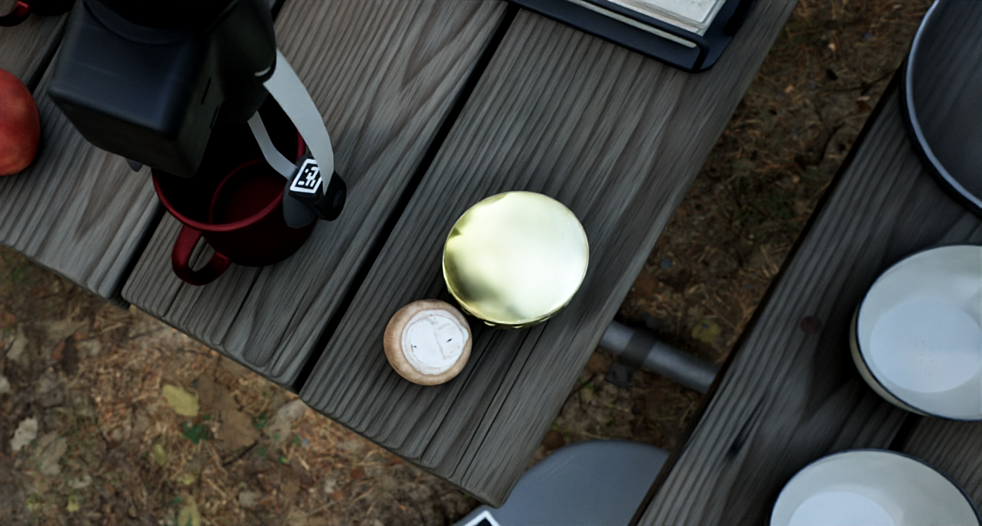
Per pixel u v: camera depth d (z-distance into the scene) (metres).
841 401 0.658
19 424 1.382
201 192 0.491
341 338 0.470
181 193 0.459
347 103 0.488
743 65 0.425
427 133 0.471
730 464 0.676
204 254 0.502
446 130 0.487
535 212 0.413
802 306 0.676
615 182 0.436
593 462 0.965
